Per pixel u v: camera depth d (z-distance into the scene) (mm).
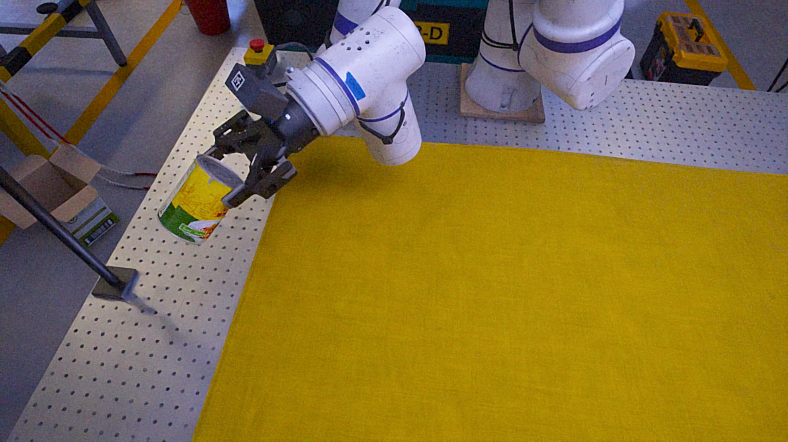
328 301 776
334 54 571
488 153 1008
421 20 1973
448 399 679
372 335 740
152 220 878
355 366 708
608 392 689
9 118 1645
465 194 932
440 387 690
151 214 887
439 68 1208
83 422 649
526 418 664
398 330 746
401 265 824
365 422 657
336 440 641
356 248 845
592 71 794
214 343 727
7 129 1664
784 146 1046
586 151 1020
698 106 1131
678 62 2102
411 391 685
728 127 1083
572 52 774
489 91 1049
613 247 855
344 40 581
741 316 771
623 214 907
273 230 867
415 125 720
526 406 674
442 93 1141
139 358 709
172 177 948
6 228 1792
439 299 782
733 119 1102
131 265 814
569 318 764
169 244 844
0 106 1603
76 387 679
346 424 655
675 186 957
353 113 599
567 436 649
